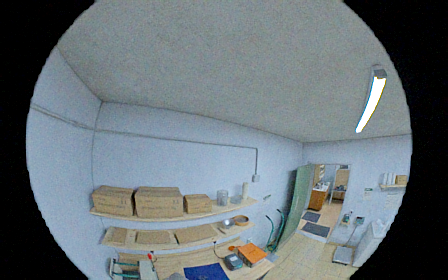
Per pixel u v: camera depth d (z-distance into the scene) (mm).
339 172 2902
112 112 613
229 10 127
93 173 492
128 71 332
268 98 592
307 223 1991
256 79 433
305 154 2164
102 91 422
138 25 128
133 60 275
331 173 3631
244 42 240
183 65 363
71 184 219
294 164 1952
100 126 555
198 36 223
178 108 847
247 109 800
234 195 1145
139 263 327
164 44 238
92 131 496
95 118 512
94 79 282
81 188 313
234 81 471
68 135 228
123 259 353
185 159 916
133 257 456
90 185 433
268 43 224
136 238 490
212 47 272
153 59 301
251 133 1324
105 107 574
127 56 242
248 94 580
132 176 681
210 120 1058
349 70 160
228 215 1091
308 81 348
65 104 161
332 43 111
